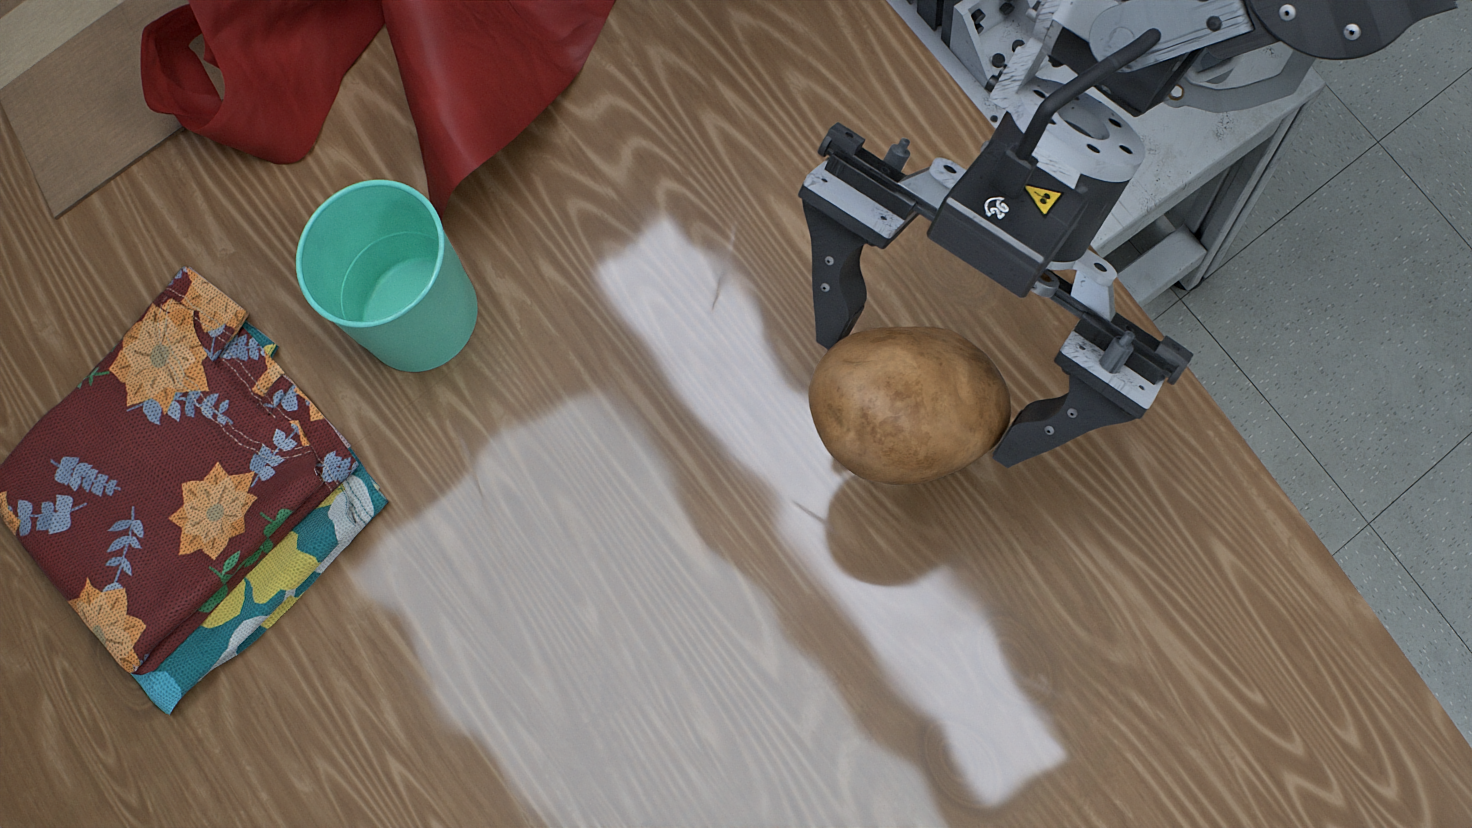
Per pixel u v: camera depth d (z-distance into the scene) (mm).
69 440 832
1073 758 821
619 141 871
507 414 850
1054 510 839
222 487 828
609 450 847
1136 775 820
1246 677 826
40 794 826
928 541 838
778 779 822
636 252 862
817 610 834
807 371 851
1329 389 1677
